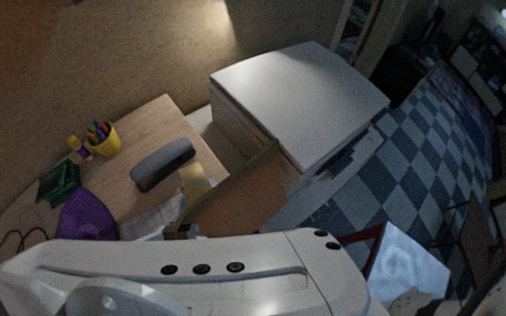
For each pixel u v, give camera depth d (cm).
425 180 111.9
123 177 42.6
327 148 35.8
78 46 29.0
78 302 5.4
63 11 21.0
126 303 5.2
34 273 7.6
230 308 5.8
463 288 68.3
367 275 36.7
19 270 6.9
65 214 36.2
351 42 190.5
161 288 7.5
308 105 40.3
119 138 47.0
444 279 30.4
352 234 57.1
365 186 114.7
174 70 49.4
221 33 46.4
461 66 179.4
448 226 93.8
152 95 52.3
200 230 22.1
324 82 43.5
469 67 157.7
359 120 38.4
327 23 60.5
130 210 39.5
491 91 121.6
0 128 27.9
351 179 117.4
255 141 44.4
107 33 30.7
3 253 35.7
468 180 105.7
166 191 40.7
